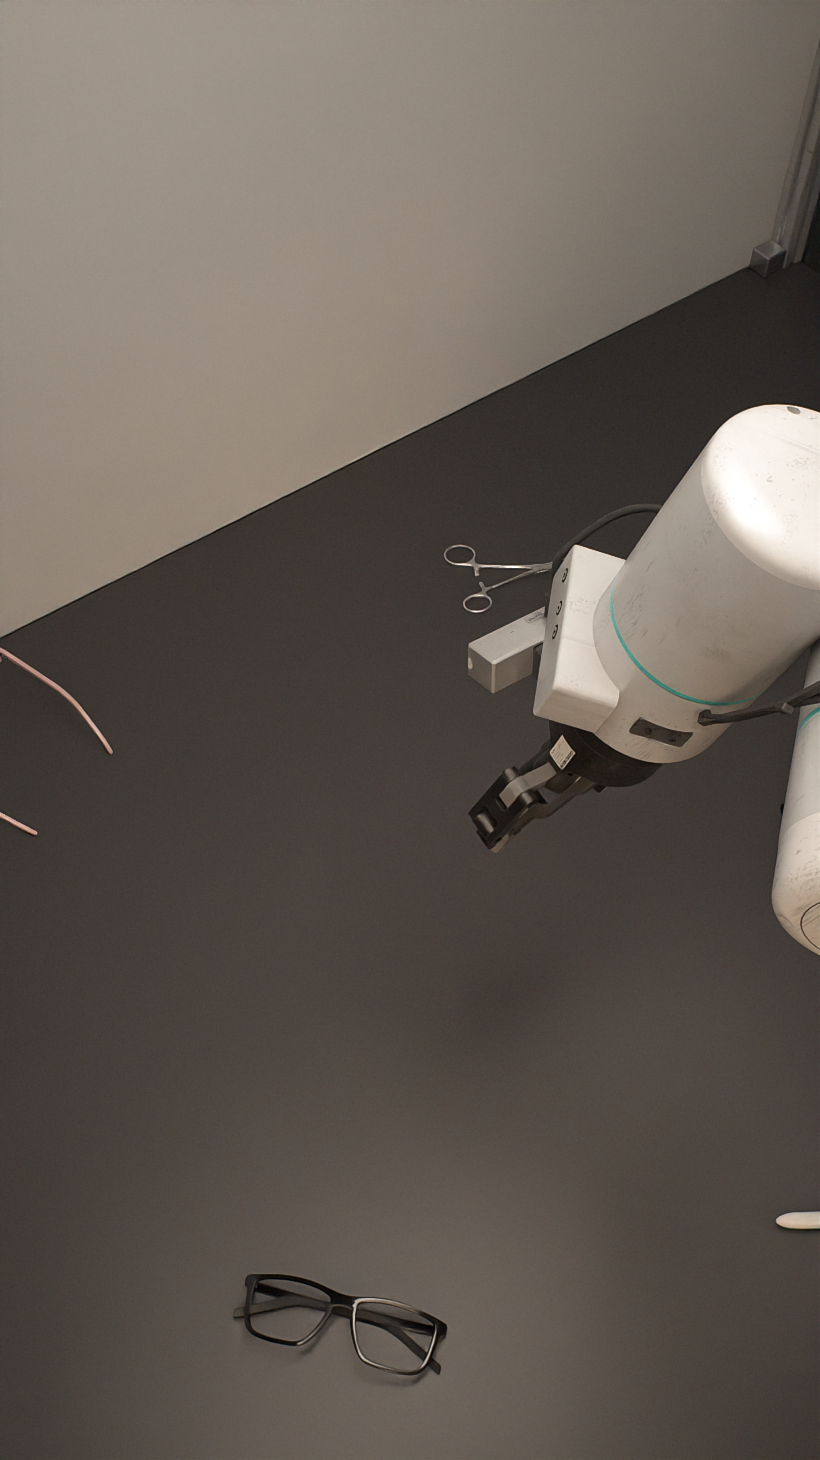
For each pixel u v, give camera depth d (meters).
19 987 1.088
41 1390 0.918
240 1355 0.931
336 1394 0.917
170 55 0.998
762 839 1.167
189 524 1.347
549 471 1.426
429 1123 1.024
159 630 1.302
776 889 0.598
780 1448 0.898
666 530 0.641
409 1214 0.985
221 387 1.250
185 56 1.006
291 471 1.385
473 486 1.414
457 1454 0.896
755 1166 1.005
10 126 0.962
